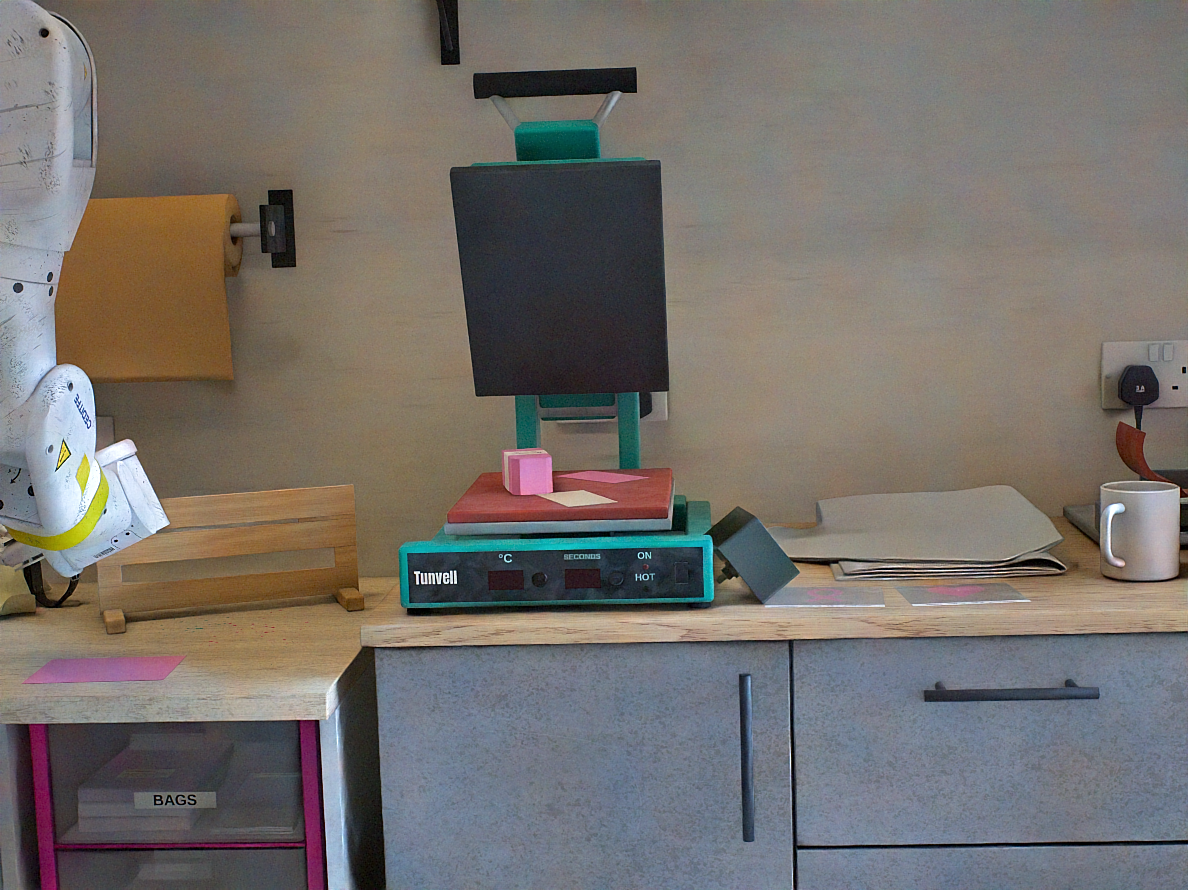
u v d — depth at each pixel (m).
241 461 2.364
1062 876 1.793
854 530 2.156
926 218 2.275
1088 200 2.260
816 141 2.271
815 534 2.156
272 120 2.308
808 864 1.807
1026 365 2.289
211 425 2.361
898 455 2.312
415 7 2.281
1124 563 1.881
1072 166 2.256
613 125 2.284
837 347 2.301
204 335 2.218
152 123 2.318
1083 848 1.788
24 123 1.290
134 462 1.758
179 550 2.137
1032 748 1.779
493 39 2.280
